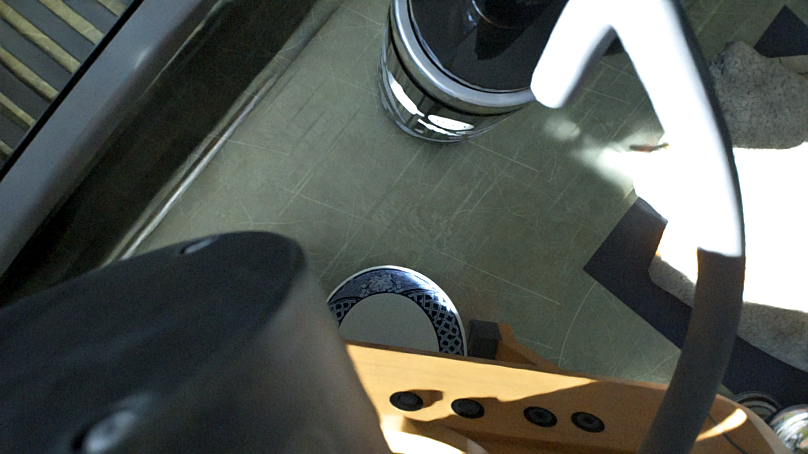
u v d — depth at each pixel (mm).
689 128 72
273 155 315
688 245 311
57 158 217
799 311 312
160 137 307
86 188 306
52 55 306
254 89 310
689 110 70
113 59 218
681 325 341
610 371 337
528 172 331
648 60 66
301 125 317
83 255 303
